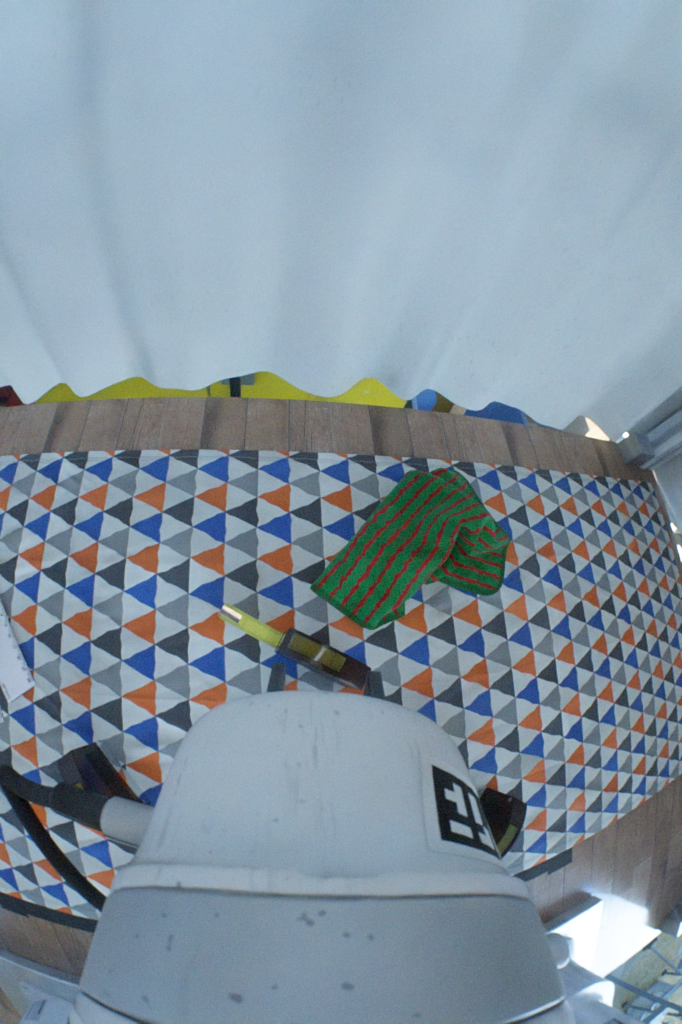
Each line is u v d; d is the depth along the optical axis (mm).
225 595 274
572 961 155
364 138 143
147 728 223
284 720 71
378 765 62
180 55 73
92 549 259
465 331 323
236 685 252
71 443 286
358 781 57
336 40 86
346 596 287
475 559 332
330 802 52
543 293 257
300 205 197
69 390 657
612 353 309
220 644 260
